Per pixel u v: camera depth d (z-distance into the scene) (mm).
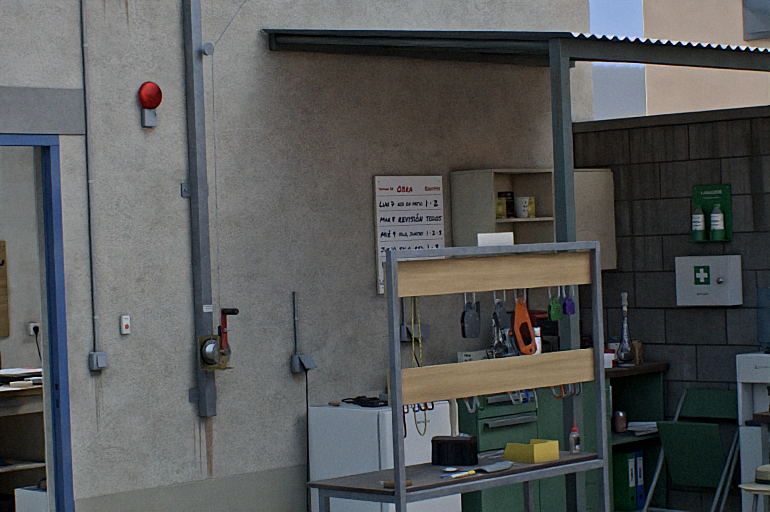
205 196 8605
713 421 10010
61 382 8086
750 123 9782
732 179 9873
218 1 8766
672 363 10188
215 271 8719
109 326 8276
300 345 9094
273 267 8978
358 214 9394
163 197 8508
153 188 8468
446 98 9877
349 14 9378
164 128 8520
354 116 9388
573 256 7408
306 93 9156
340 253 9299
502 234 7106
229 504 8744
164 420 8486
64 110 8120
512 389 7129
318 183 9202
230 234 8789
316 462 8998
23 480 10416
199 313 8597
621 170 10389
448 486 6848
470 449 7286
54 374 8103
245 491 8816
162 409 8479
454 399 7333
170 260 8530
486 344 10063
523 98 10324
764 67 8806
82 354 8169
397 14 9625
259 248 8917
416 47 9336
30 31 8008
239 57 8852
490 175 9678
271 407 8951
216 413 8629
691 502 10129
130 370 8354
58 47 8111
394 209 9550
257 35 8936
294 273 9075
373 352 9450
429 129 9778
